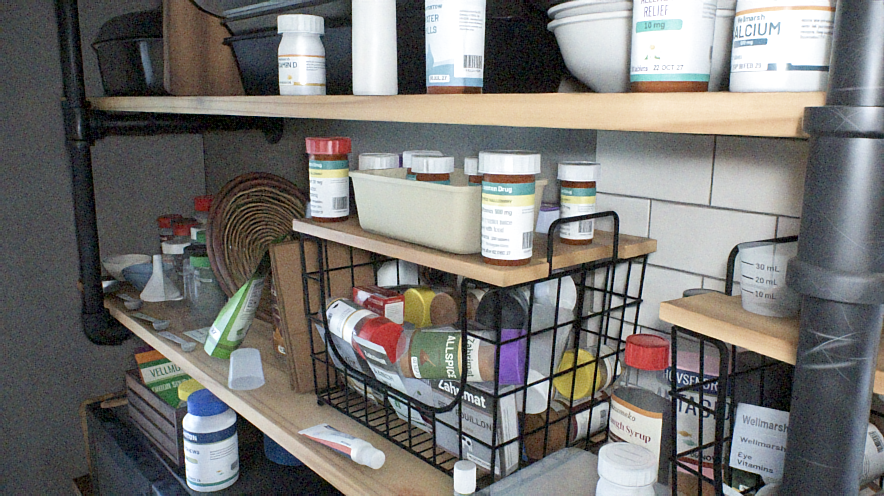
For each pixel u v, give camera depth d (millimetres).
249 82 831
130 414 1124
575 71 523
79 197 1069
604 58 486
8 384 1349
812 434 265
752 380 548
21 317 1345
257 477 963
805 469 269
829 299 249
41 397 1391
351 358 723
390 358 695
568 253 590
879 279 242
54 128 1332
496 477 603
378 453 627
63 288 1386
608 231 694
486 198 535
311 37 630
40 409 1393
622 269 727
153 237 1484
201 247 1091
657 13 345
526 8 636
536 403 611
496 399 554
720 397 416
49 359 1389
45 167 1332
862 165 239
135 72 1063
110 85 1145
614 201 725
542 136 791
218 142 1465
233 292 961
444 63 472
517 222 530
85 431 1423
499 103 424
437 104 468
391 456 660
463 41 468
